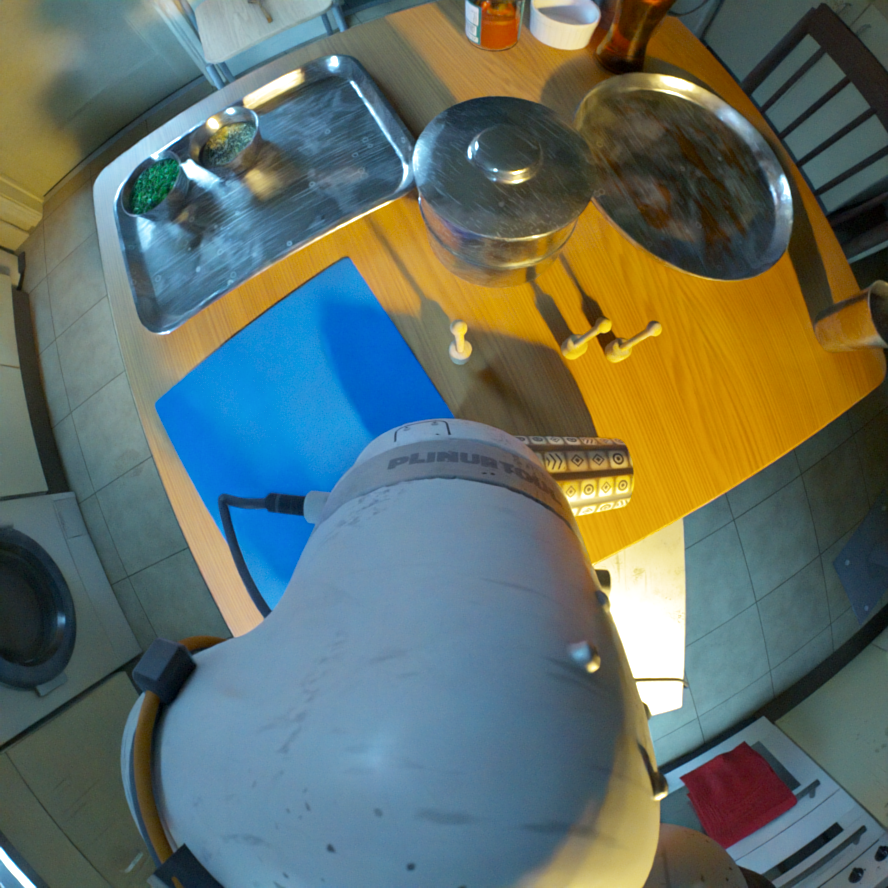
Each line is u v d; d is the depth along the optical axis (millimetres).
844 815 527
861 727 740
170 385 448
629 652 583
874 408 1136
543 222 270
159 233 446
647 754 53
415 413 437
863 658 963
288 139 440
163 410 447
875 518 1127
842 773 654
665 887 59
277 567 444
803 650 1153
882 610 1124
